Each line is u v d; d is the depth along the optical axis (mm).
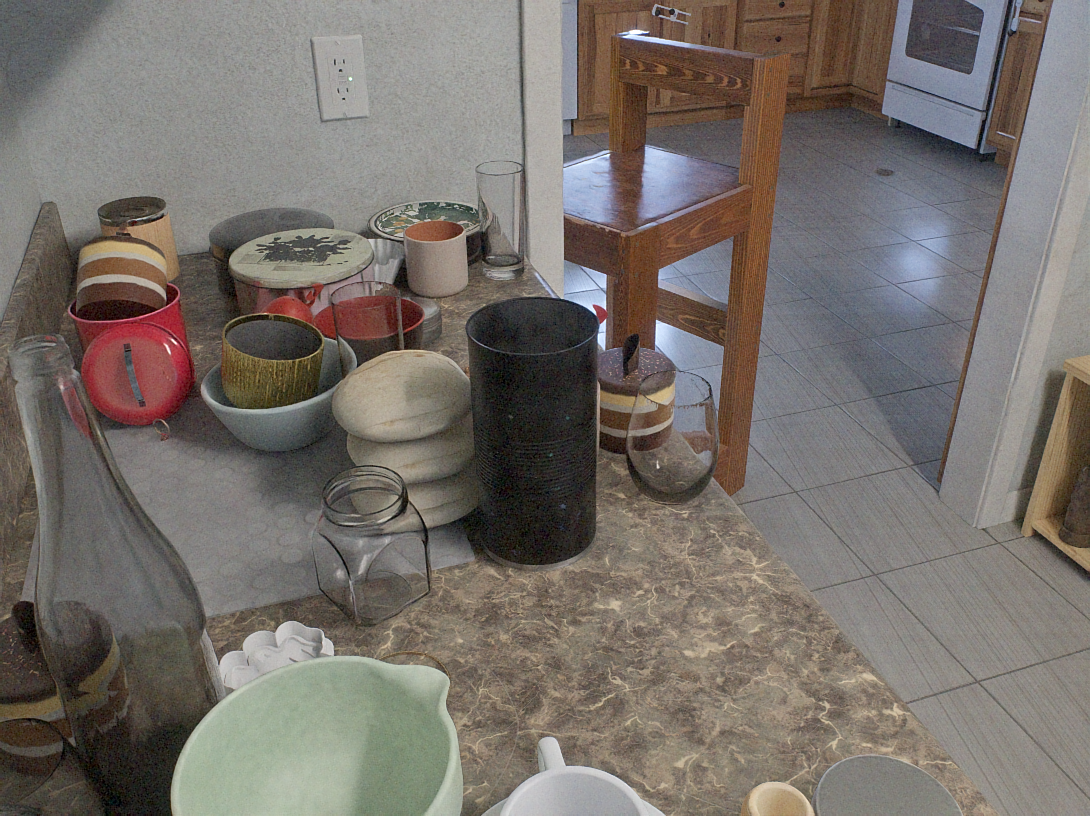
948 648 1968
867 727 653
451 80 1419
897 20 5072
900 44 5082
